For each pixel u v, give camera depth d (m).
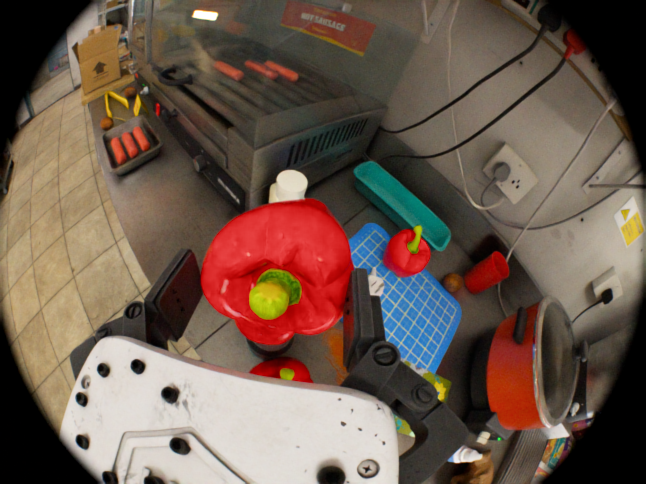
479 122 0.387
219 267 0.106
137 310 0.077
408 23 0.342
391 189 0.561
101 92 0.604
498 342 0.323
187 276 0.107
